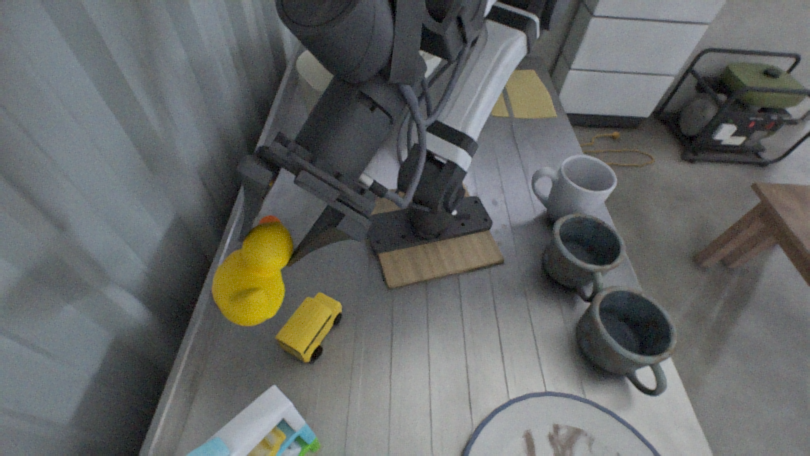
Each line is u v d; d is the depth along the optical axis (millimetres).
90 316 394
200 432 417
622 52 1948
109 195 417
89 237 391
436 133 475
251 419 260
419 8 238
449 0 257
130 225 452
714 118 1952
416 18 239
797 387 1409
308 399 443
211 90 611
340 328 501
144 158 470
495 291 549
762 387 1400
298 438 374
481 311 529
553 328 520
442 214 542
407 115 788
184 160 564
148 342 470
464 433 433
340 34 202
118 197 431
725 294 1644
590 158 594
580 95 2145
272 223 334
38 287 336
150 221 486
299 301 521
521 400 440
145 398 493
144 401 491
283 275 545
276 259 326
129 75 404
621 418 434
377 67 241
